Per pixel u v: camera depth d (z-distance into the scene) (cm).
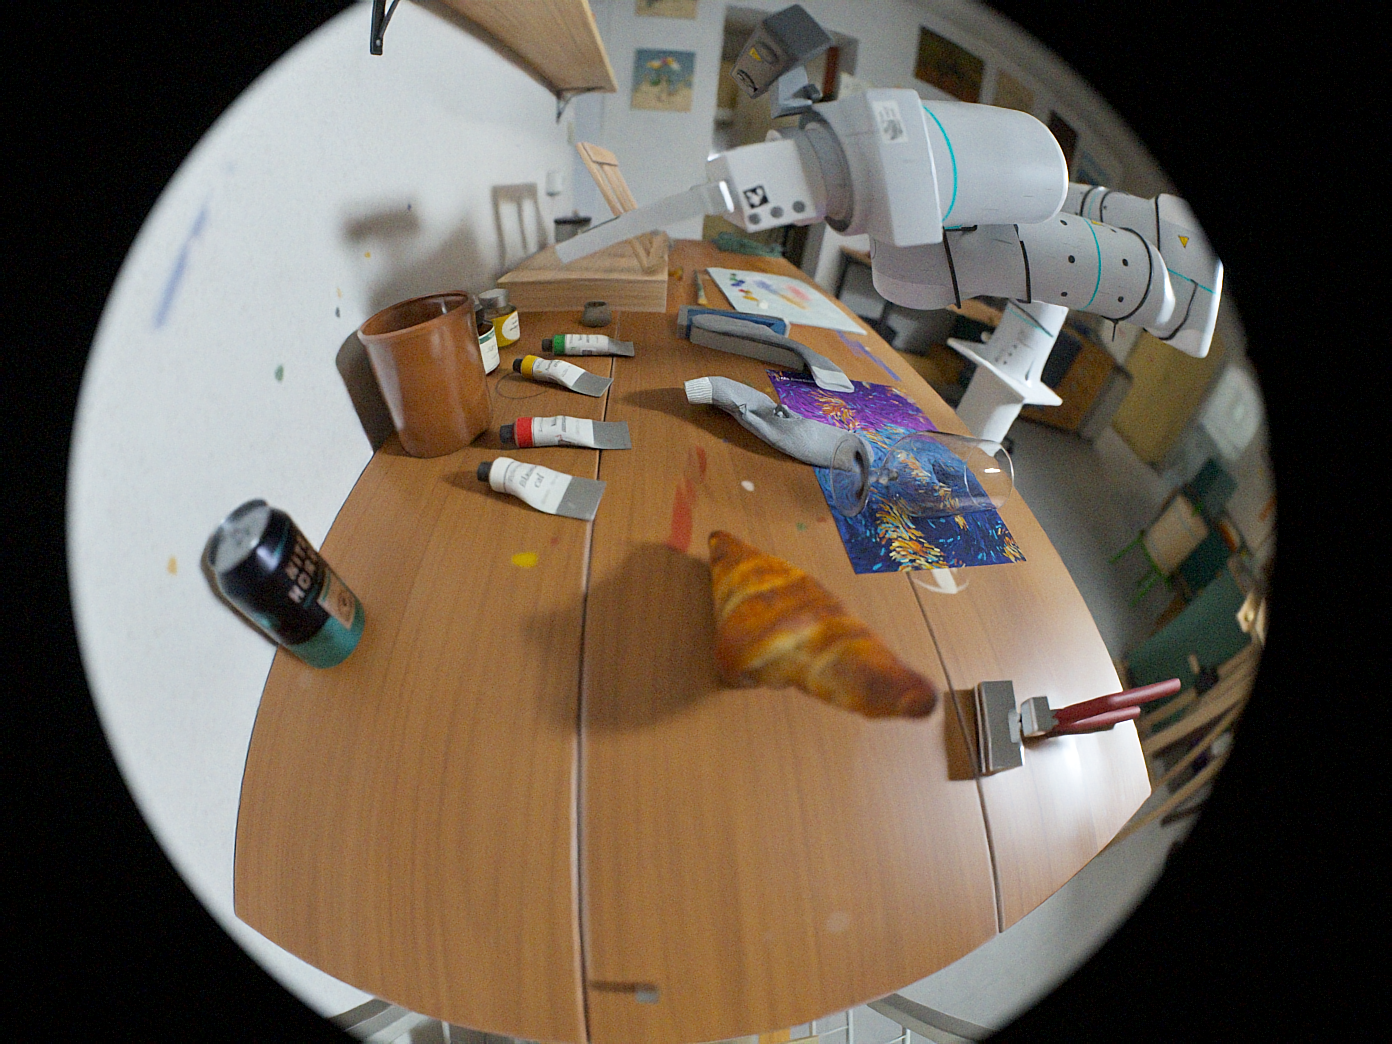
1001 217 15.9
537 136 60.6
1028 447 206.5
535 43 31.5
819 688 15.1
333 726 15.6
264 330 15.3
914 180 13.7
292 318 17.7
